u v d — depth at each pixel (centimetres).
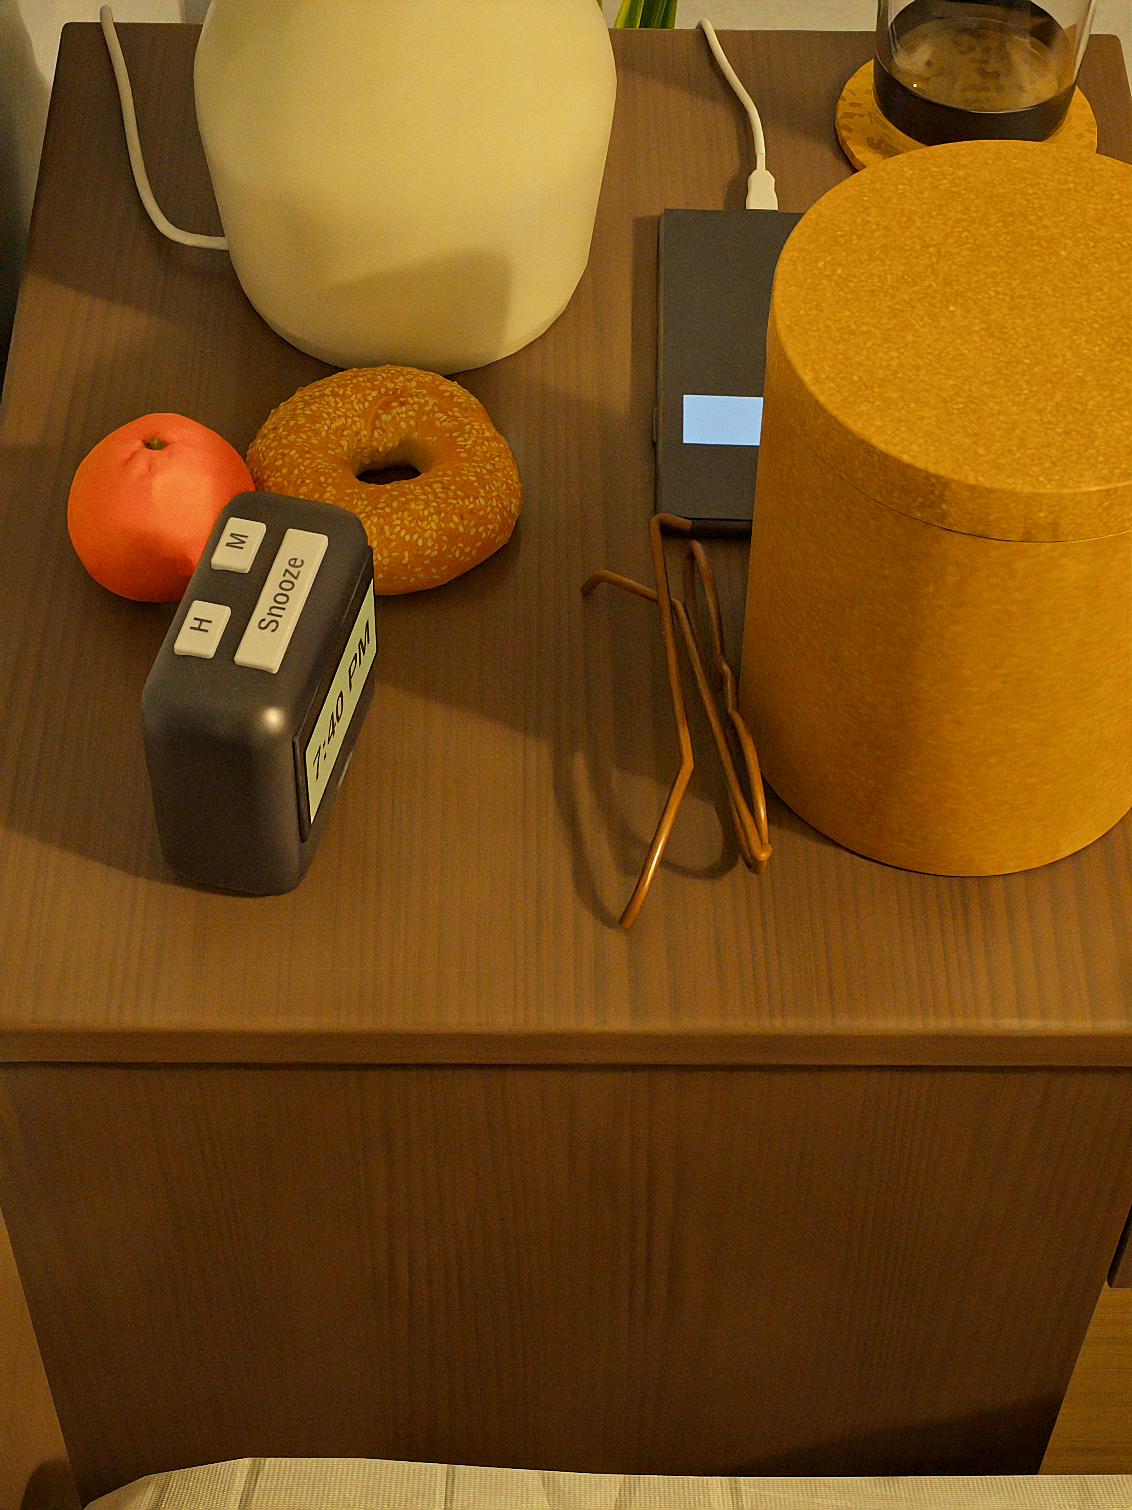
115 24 107.5
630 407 95.4
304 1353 98.1
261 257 93.3
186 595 79.0
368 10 85.6
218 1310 95.6
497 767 85.8
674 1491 72.2
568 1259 93.1
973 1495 72.1
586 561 91.1
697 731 86.9
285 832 79.6
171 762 77.7
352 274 91.4
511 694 87.6
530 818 84.7
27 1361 75.2
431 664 88.3
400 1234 91.7
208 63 90.6
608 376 96.3
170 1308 95.5
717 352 95.9
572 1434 103.3
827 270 74.9
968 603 73.9
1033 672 75.9
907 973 81.5
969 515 71.3
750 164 103.3
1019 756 78.9
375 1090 84.9
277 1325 96.5
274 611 77.9
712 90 105.8
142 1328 96.6
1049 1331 97.3
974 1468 105.8
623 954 81.7
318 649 78.2
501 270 92.2
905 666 76.6
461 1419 102.3
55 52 118.9
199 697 76.5
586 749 86.3
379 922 82.2
